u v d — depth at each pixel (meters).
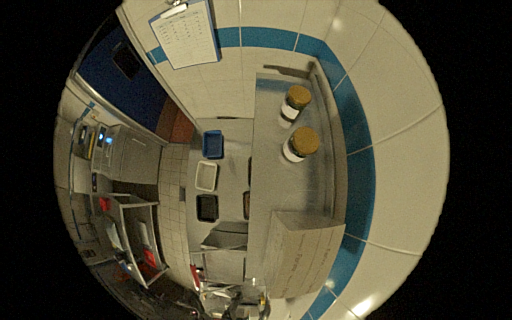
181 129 1.883
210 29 0.243
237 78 0.534
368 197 0.162
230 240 0.615
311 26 0.210
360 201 0.185
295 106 0.320
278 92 0.402
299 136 0.266
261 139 0.362
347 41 0.149
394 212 0.080
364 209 0.165
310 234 0.160
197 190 0.817
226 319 0.200
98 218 0.714
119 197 1.551
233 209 0.793
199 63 0.398
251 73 0.499
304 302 0.180
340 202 0.260
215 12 0.183
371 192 0.156
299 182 0.336
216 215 0.781
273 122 0.375
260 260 0.282
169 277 1.201
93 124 0.622
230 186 0.827
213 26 0.243
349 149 0.248
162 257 1.340
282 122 0.375
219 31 0.270
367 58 0.115
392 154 0.110
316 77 0.381
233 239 0.634
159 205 1.596
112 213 0.690
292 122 0.376
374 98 0.141
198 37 0.266
